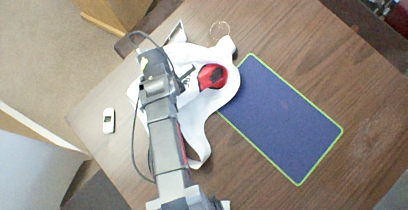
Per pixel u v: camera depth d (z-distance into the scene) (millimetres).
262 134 960
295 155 933
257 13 1058
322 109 957
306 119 953
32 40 2192
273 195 919
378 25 1174
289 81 990
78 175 1924
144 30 1295
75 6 2208
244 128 971
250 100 989
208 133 986
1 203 1351
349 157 915
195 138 972
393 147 905
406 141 903
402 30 1555
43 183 1579
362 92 953
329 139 931
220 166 958
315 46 1005
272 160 938
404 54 1124
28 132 1733
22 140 1327
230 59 1022
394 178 885
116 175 994
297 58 1004
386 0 1760
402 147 901
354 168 906
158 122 593
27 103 2084
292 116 960
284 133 952
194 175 962
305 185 914
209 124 992
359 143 920
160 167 540
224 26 1063
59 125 2017
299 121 954
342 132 930
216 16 1075
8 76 2152
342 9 1202
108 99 1058
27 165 1417
